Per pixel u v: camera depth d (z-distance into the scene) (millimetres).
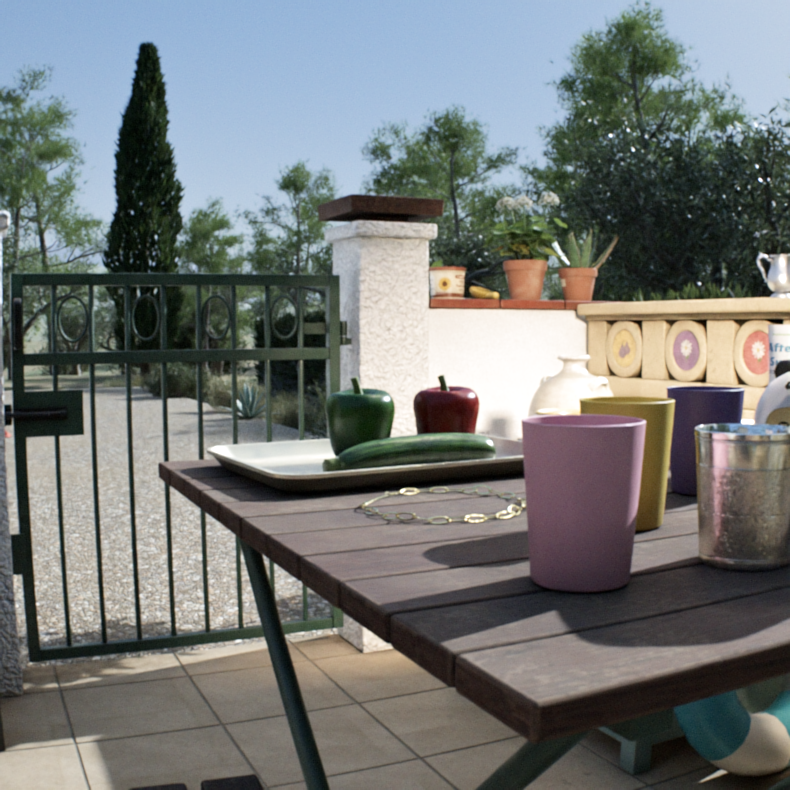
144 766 1824
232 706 2164
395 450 964
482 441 1010
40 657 2221
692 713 1645
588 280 2854
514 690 395
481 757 1891
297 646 2614
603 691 394
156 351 2310
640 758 1781
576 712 388
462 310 2631
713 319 2300
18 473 2179
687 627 472
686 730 1669
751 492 572
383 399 1065
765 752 1659
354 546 673
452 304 2598
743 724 1647
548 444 538
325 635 2716
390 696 2240
